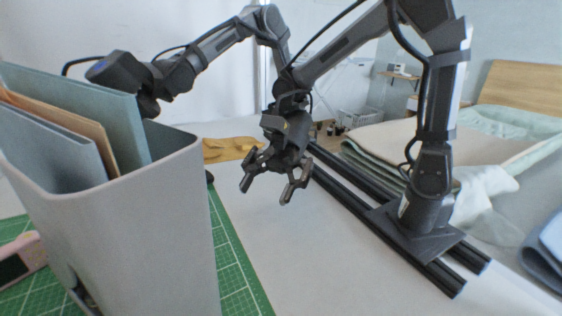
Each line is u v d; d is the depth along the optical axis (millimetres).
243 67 1042
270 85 2613
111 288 155
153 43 849
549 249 642
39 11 679
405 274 411
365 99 3492
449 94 343
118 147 163
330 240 472
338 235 485
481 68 2234
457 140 1305
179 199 177
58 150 147
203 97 1008
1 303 342
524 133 1533
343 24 2767
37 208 146
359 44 394
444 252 456
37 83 195
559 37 1784
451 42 318
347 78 3144
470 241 821
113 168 146
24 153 200
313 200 583
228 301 356
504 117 1808
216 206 546
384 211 502
